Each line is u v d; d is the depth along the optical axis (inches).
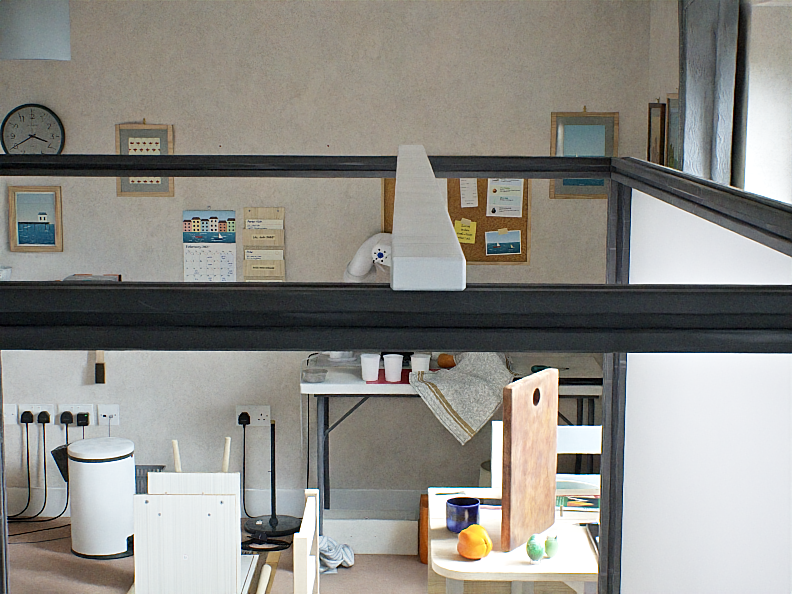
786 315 26.83
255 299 26.76
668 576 67.48
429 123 232.15
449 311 26.78
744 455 52.69
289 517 238.42
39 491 241.22
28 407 239.33
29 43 140.02
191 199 234.30
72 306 26.79
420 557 218.65
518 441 131.99
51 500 241.44
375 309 26.78
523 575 127.82
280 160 78.50
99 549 220.06
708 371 58.91
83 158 78.52
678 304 26.75
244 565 214.93
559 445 172.65
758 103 163.13
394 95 231.53
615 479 81.25
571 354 237.61
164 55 230.88
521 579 127.88
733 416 54.45
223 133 232.66
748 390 52.12
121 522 220.86
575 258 235.23
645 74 230.71
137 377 238.78
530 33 229.90
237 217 234.68
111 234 235.26
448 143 232.61
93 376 238.82
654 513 71.26
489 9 229.39
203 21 230.03
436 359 233.07
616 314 26.83
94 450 218.69
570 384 214.12
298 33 230.19
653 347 26.87
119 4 229.75
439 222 33.60
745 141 164.27
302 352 237.93
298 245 235.28
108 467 218.46
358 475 240.97
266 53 230.70
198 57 230.89
